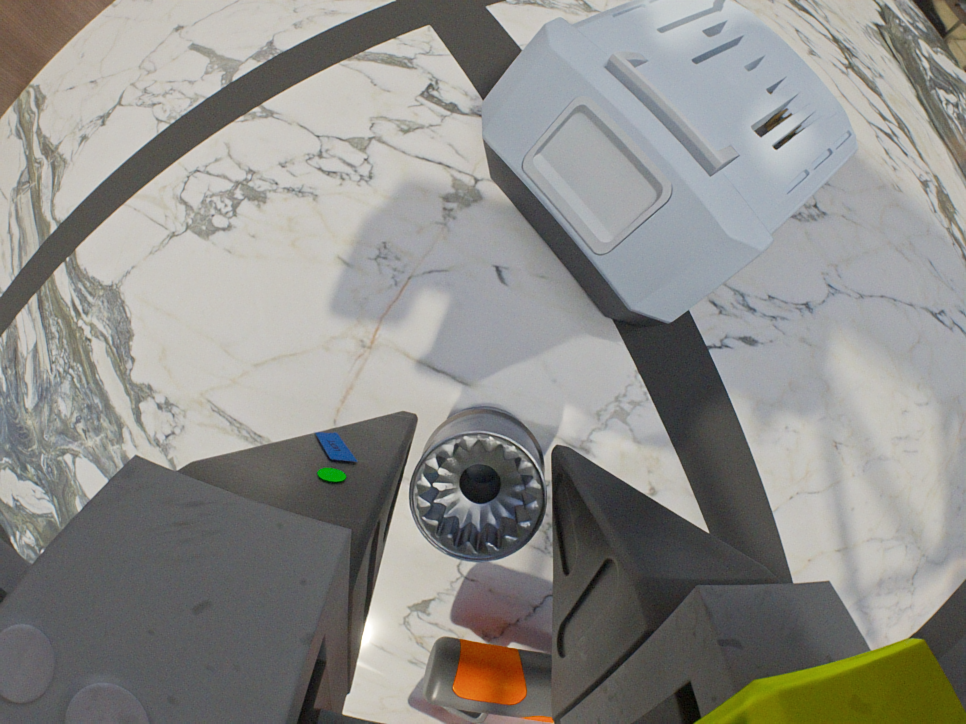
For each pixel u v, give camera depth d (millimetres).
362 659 114
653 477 117
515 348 120
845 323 119
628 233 88
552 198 96
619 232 92
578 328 120
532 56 84
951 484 112
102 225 128
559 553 75
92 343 124
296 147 127
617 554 53
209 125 129
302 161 126
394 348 121
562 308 121
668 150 77
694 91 79
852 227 121
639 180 84
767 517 114
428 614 115
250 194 126
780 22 129
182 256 125
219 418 121
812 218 122
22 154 135
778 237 121
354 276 123
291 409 120
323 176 126
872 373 117
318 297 123
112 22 140
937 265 119
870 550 112
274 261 124
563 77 81
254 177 126
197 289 124
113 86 134
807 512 114
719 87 79
